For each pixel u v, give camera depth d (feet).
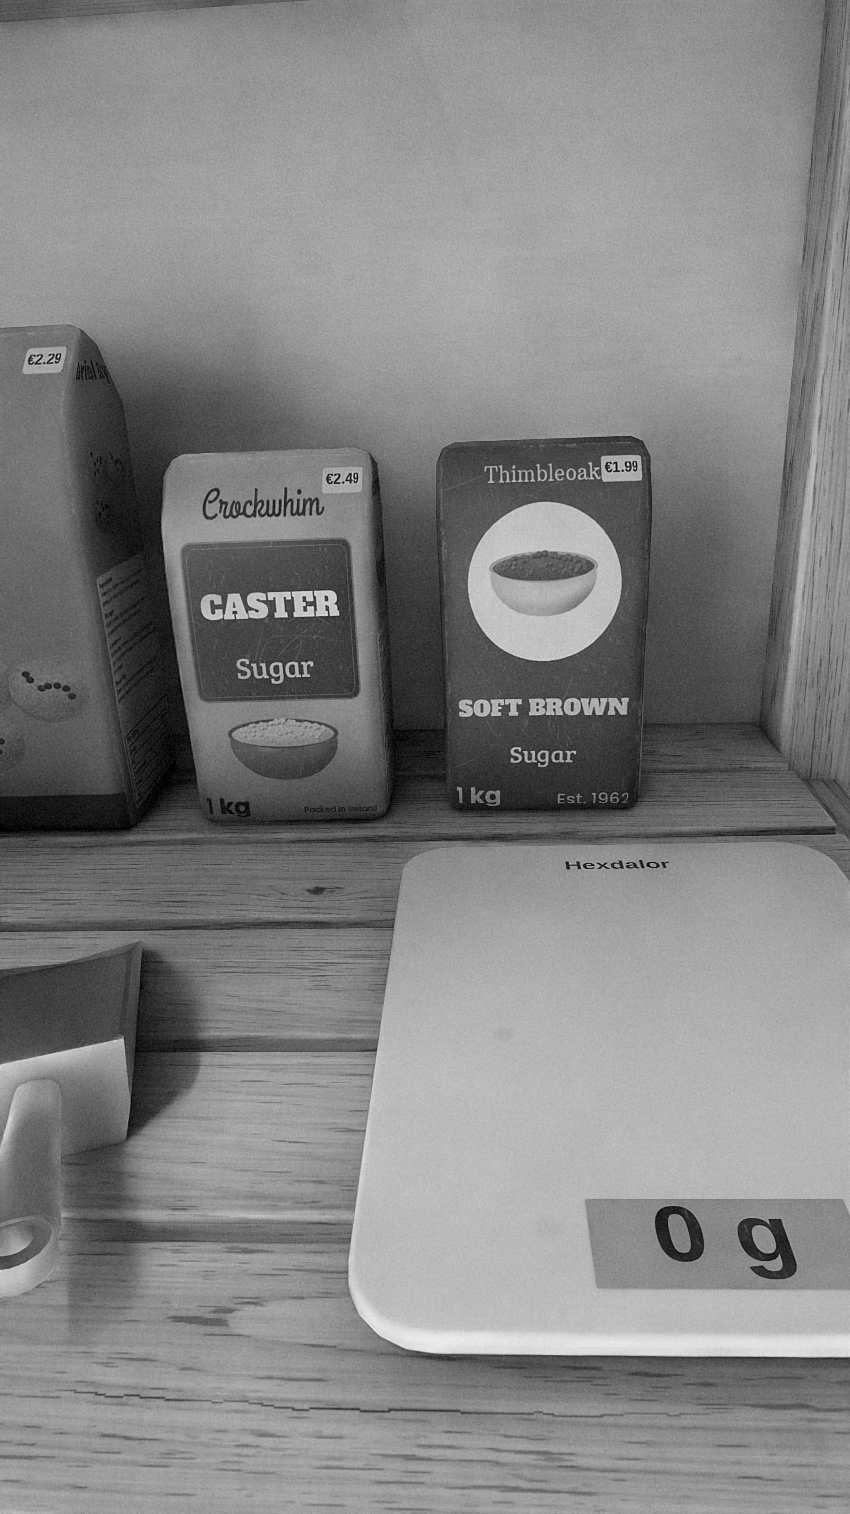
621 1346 0.647
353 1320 0.731
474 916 1.146
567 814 1.525
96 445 1.385
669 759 1.714
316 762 1.473
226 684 1.428
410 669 1.944
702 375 1.713
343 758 1.468
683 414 1.739
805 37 1.517
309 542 1.352
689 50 1.530
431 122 1.584
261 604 1.383
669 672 1.923
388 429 1.771
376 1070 0.905
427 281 1.675
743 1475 0.617
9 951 1.224
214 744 1.469
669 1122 0.826
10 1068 0.849
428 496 1.813
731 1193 0.753
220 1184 0.859
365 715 1.439
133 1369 0.701
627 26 1.522
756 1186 0.759
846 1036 0.919
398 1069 0.903
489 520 1.353
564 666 1.417
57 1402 0.680
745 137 1.572
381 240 1.653
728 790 1.583
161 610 1.920
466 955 1.071
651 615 1.881
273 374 1.743
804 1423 0.646
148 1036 1.061
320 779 1.484
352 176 1.619
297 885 1.351
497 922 1.132
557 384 1.729
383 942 1.209
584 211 1.623
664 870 1.229
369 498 1.358
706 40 1.524
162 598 1.910
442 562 1.388
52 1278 0.775
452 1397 0.673
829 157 1.428
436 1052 0.923
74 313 1.718
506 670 1.426
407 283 1.677
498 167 1.604
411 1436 0.649
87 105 1.595
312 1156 0.886
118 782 1.484
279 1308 0.743
